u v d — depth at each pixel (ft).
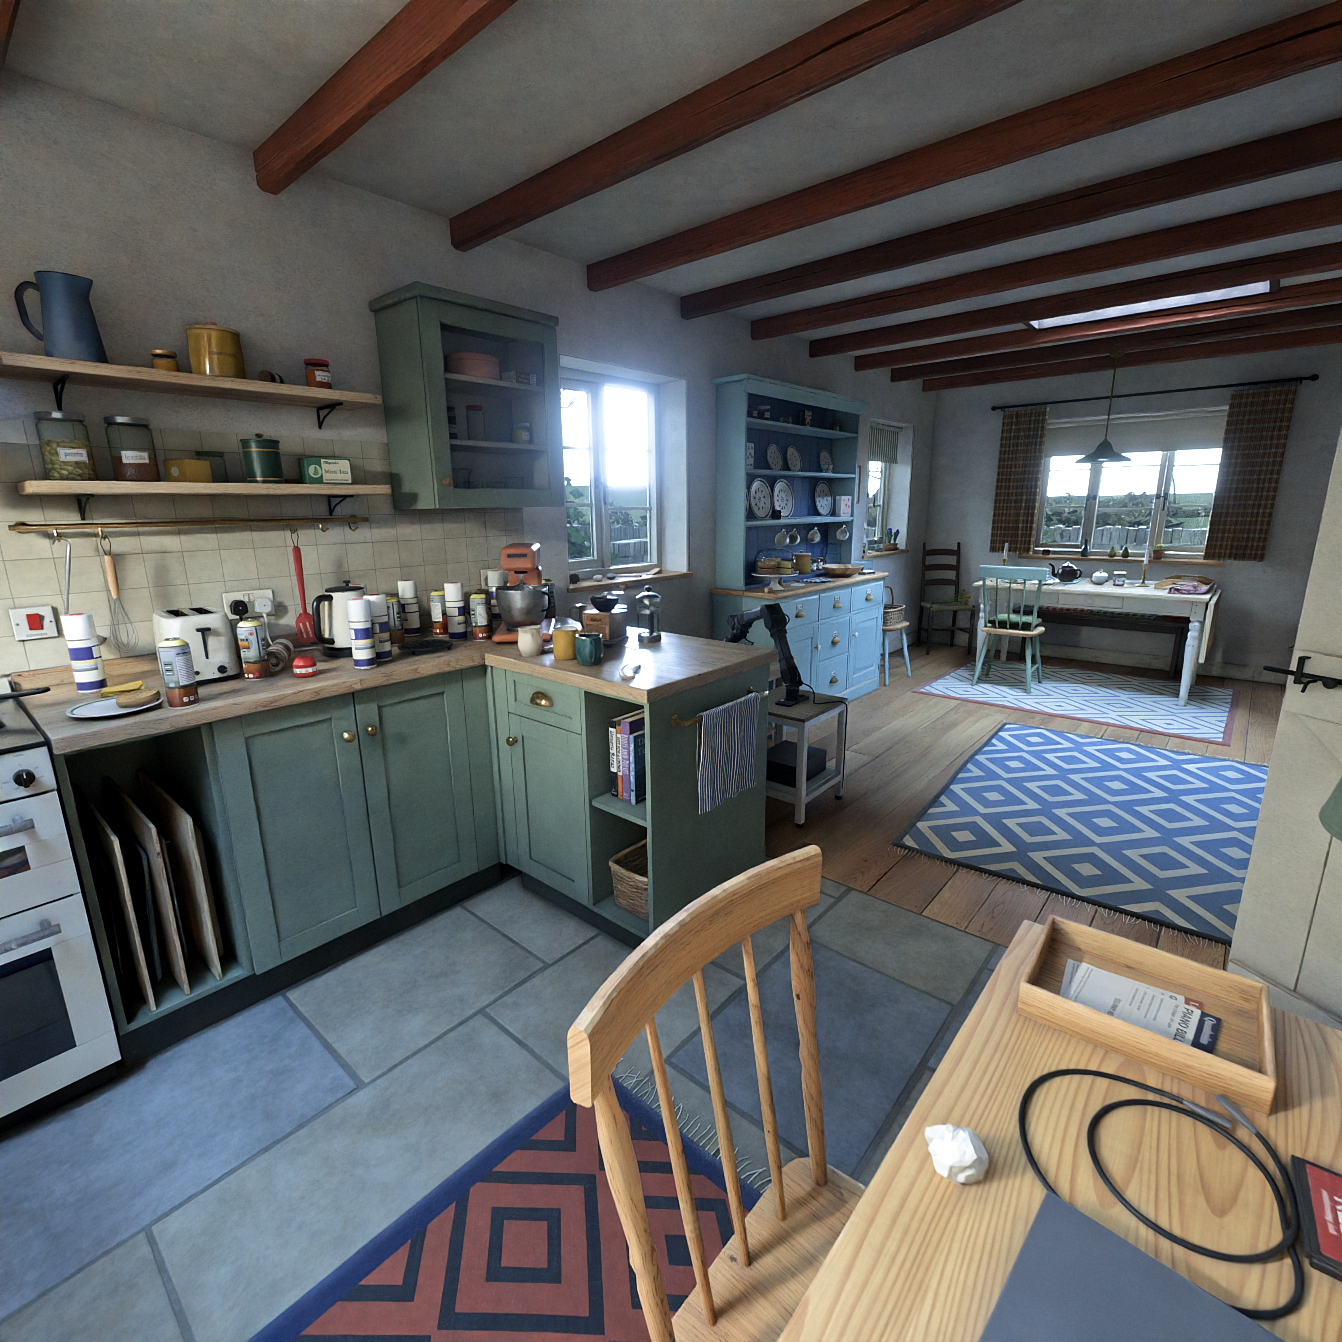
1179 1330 1.681
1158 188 7.353
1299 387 15.608
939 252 8.903
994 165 6.555
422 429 7.630
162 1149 4.911
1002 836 9.295
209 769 5.664
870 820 9.854
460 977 6.670
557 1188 4.575
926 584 21.166
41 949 4.891
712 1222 4.345
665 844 6.427
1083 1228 1.920
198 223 6.542
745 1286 2.686
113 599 6.439
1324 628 4.695
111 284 6.135
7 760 4.621
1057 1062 2.583
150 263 6.318
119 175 6.065
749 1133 4.977
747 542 14.220
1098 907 7.721
